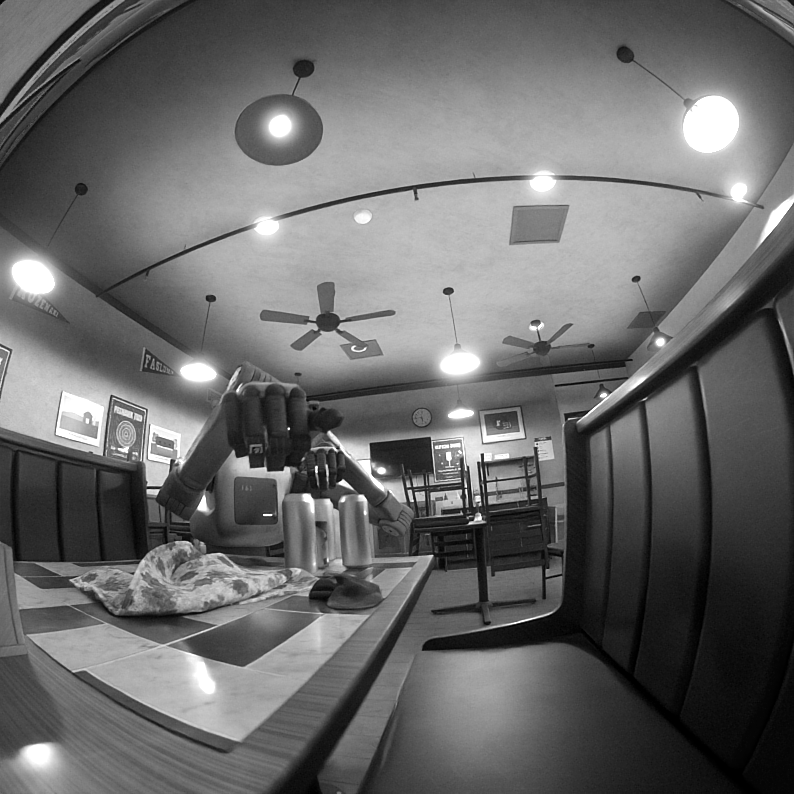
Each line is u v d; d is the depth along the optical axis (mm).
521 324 4011
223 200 1949
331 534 869
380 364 4931
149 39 677
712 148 784
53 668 112
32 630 146
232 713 135
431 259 2845
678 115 1150
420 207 2257
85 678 119
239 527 1202
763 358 235
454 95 1373
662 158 1539
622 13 625
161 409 3356
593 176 1856
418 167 1901
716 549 300
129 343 2906
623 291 3254
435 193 2128
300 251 2607
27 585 248
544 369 5457
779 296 196
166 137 1332
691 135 795
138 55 739
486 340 4396
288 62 1090
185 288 2797
